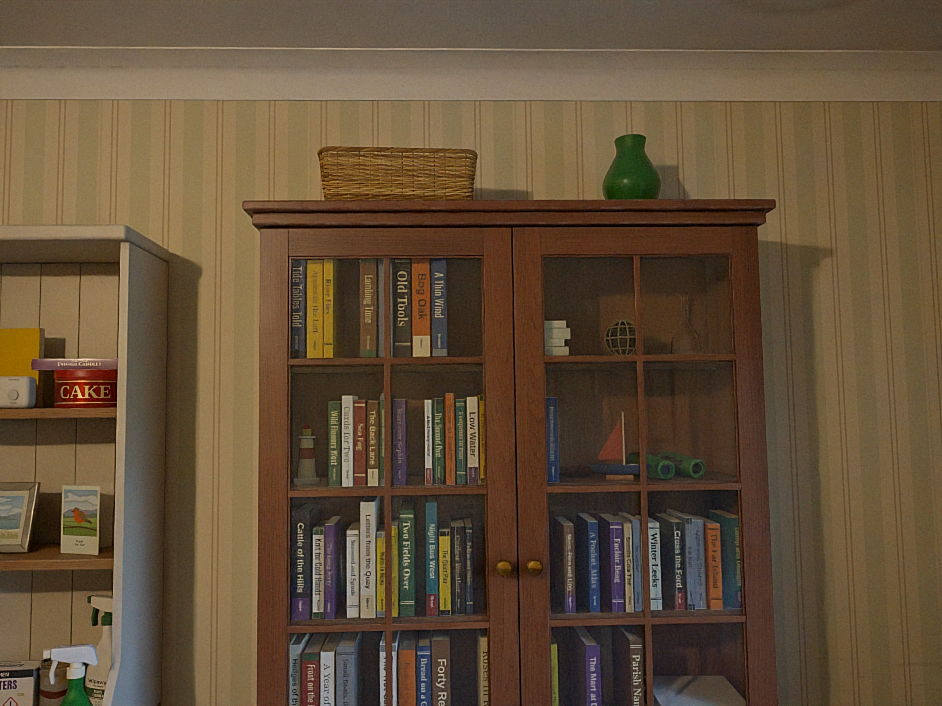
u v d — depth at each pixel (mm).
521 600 1524
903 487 1877
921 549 1867
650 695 1519
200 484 1814
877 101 1948
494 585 1524
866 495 1872
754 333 1584
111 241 1595
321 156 1608
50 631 1745
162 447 1779
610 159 1913
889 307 1911
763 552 1549
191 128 1879
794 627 1841
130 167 1866
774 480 1866
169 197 1864
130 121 1875
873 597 1854
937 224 1932
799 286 1906
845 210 1926
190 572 1798
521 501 1539
